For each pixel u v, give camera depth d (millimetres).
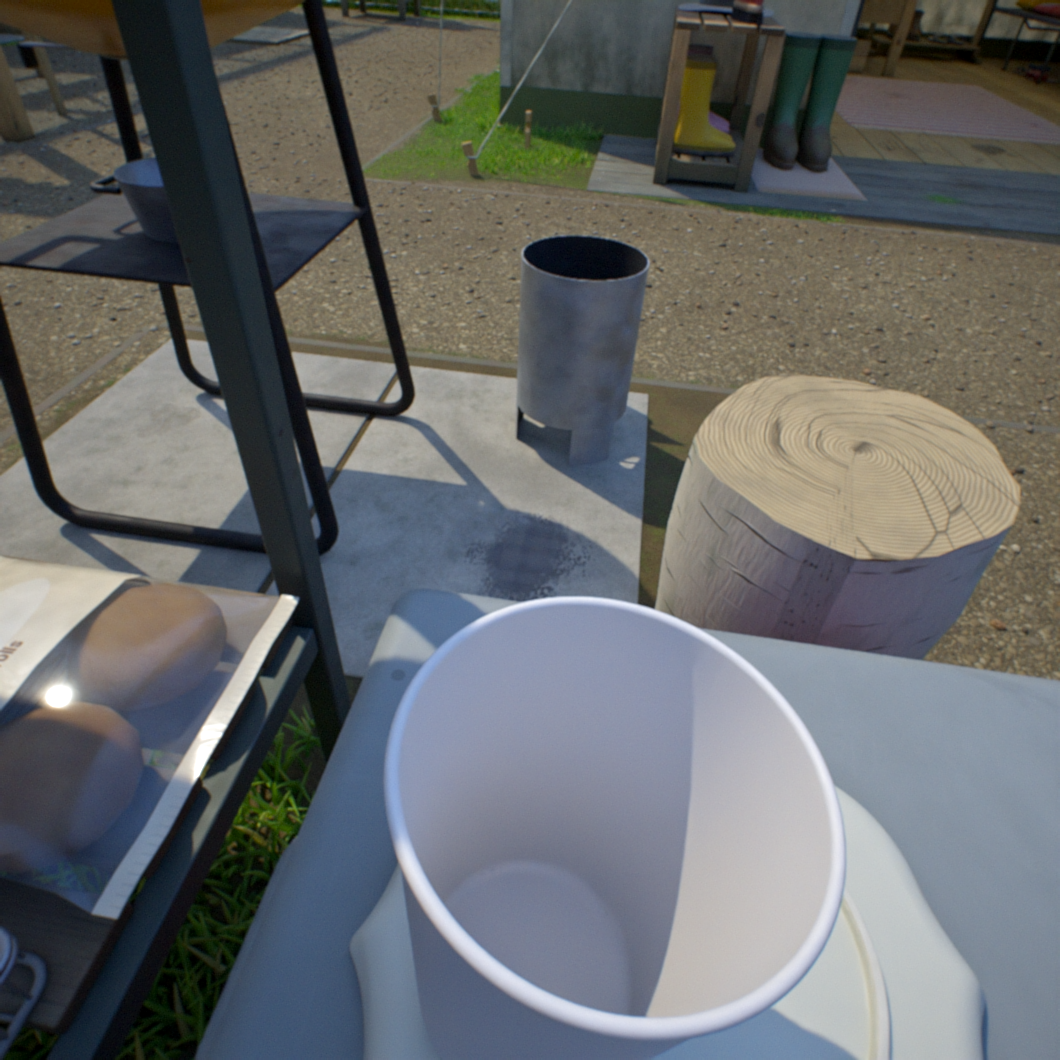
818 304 1559
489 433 1094
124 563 842
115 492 942
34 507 911
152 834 336
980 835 267
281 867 349
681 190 2169
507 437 1088
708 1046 199
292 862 251
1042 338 1477
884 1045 198
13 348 753
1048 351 1430
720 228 1935
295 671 473
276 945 228
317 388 1173
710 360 1328
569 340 909
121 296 1419
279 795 619
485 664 162
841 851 125
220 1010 303
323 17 743
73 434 1039
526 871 228
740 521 521
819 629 516
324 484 792
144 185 703
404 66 3796
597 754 194
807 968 110
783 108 2383
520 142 2590
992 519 506
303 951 226
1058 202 2266
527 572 862
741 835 161
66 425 1056
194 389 1152
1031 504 1027
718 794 170
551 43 2547
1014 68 4929
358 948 221
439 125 2741
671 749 180
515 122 2732
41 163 2090
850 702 311
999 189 2356
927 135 2989
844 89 3805
